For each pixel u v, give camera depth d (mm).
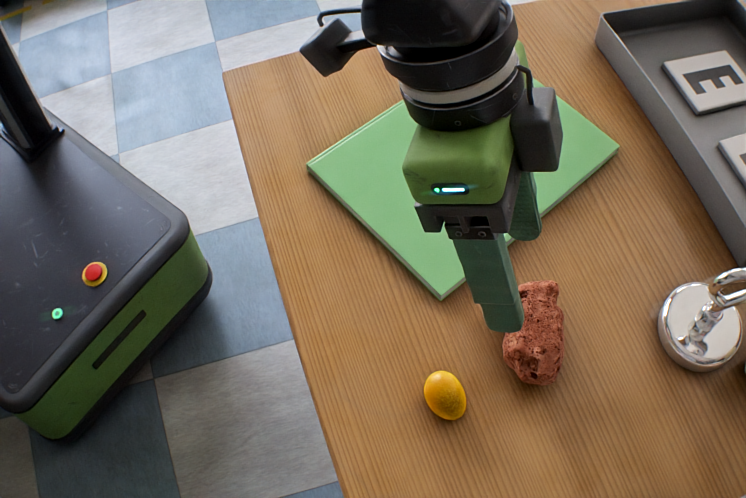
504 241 389
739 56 692
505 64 331
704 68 669
